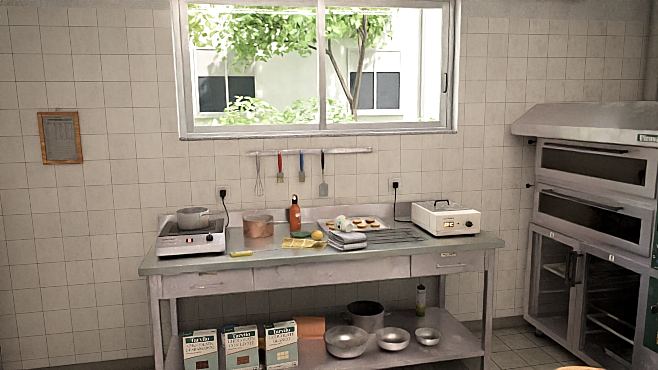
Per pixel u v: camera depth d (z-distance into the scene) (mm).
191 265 2246
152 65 2722
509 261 3396
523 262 3420
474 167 3225
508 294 3438
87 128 2707
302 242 2549
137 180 2805
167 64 2737
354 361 2601
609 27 3260
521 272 3430
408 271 2515
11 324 2793
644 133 2129
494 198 3292
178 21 2791
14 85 2599
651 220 2301
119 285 2881
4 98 2600
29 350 2836
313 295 3140
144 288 2913
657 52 3271
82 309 2860
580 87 3288
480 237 2633
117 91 2707
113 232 2825
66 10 2592
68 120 2673
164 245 2350
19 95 2612
